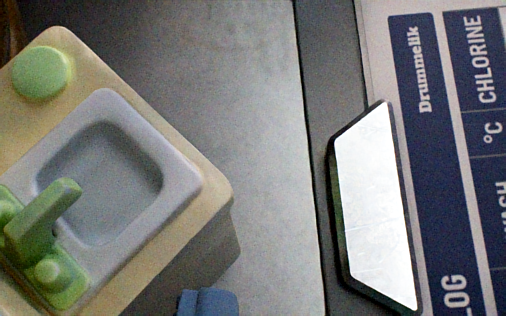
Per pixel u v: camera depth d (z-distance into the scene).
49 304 0.188
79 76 0.213
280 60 0.314
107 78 0.212
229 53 0.316
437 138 0.294
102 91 0.207
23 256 0.185
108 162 0.213
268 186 0.297
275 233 0.290
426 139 0.294
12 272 0.194
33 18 0.327
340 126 0.299
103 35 0.322
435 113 0.297
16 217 0.179
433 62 0.304
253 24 0.320
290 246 0.288
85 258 0.192
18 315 0.162
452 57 0.305
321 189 0.291
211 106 0.309
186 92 0.312
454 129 0.295
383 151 0.283
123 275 0.194
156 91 0.312
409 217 0.277
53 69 0.211
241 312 0.281
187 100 0.310
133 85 0.314
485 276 0.275
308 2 0.318
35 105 0.210
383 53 0.307
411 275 0.268
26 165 0.201
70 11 0.327
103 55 0.319
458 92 0.300
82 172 0.212
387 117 0.288
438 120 0.296
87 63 0.214
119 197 0.210
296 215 0.292
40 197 0.180
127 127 0.203
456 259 0.278
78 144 0.208
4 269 0.194
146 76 0.315
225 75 0.313
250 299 0.282
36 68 0.211
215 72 0.314
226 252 0.256
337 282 0.279
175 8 0.325
